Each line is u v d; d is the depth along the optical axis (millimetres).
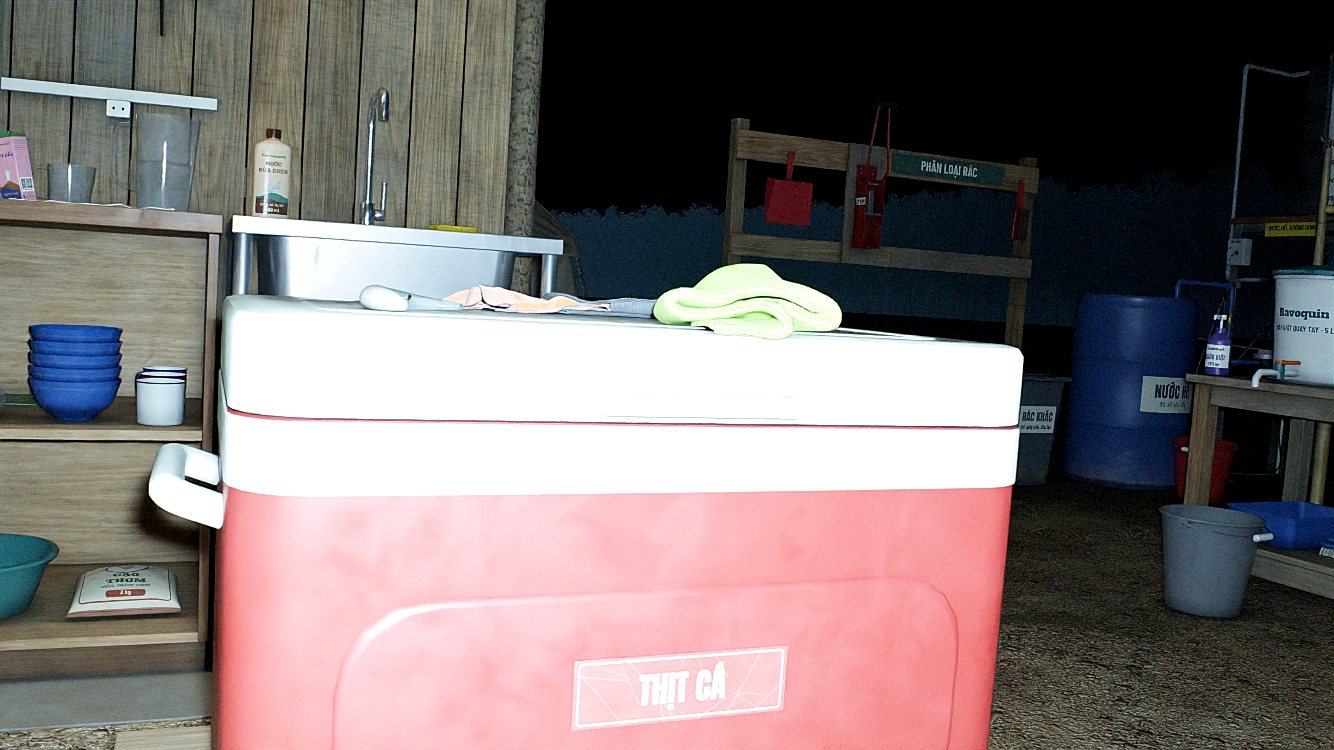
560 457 708
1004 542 863
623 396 706
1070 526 4248
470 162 2810
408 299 758
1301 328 3166
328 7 2644
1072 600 3140
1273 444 6193
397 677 679
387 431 665
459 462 684
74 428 2021
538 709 717
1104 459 5293
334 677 668
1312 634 2914
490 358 686
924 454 816
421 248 2230
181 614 2224
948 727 847
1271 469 6200
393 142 2732
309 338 645
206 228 2015
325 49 2650
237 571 662
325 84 2658
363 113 2698
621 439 723
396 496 672
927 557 827
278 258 2139
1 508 2462
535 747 718
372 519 668
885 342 801
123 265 2513
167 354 2567
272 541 652
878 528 808
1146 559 3736
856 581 803
